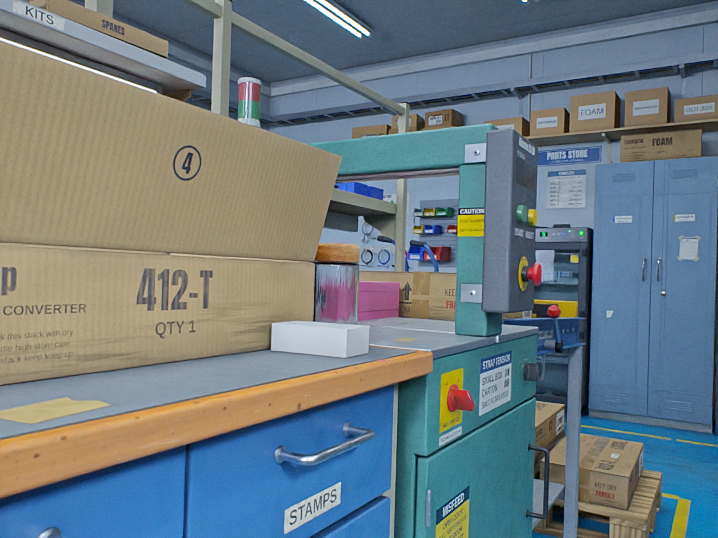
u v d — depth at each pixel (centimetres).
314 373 60.7
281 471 58.3
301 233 81.3
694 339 391.3
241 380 54.9
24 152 48.1
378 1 445.5
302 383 55.9
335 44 530.9
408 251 526.5
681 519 243.1
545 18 465.8
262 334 76.4
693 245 392.6
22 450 33.6
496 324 107.4
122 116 54.2
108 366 57.5
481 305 100.2
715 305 388.6
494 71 513.5
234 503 52.7
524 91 493.2
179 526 47.4
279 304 79.2
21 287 50.2
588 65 473.4
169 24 498.5
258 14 474.1
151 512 45.0
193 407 44.5
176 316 64.4
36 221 50.6
